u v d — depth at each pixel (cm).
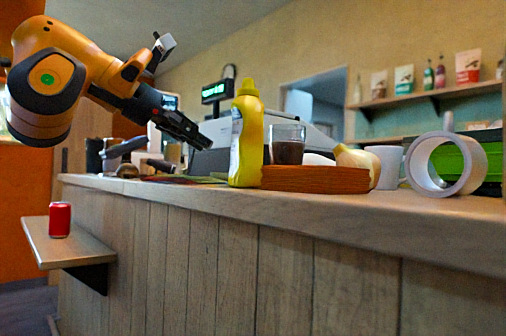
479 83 206.1
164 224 67.1
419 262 26.8
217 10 405.5
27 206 244.8
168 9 406.6
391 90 277.2
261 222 38.1
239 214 41.7
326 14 336.3
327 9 335.5
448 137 42.6
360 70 301.8
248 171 50.0
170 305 63.3
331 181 40.9
